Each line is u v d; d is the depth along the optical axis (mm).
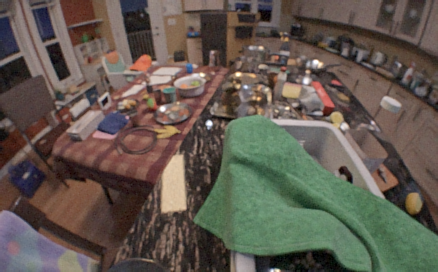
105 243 1011
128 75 1764
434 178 997
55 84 2096
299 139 476
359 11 1745
